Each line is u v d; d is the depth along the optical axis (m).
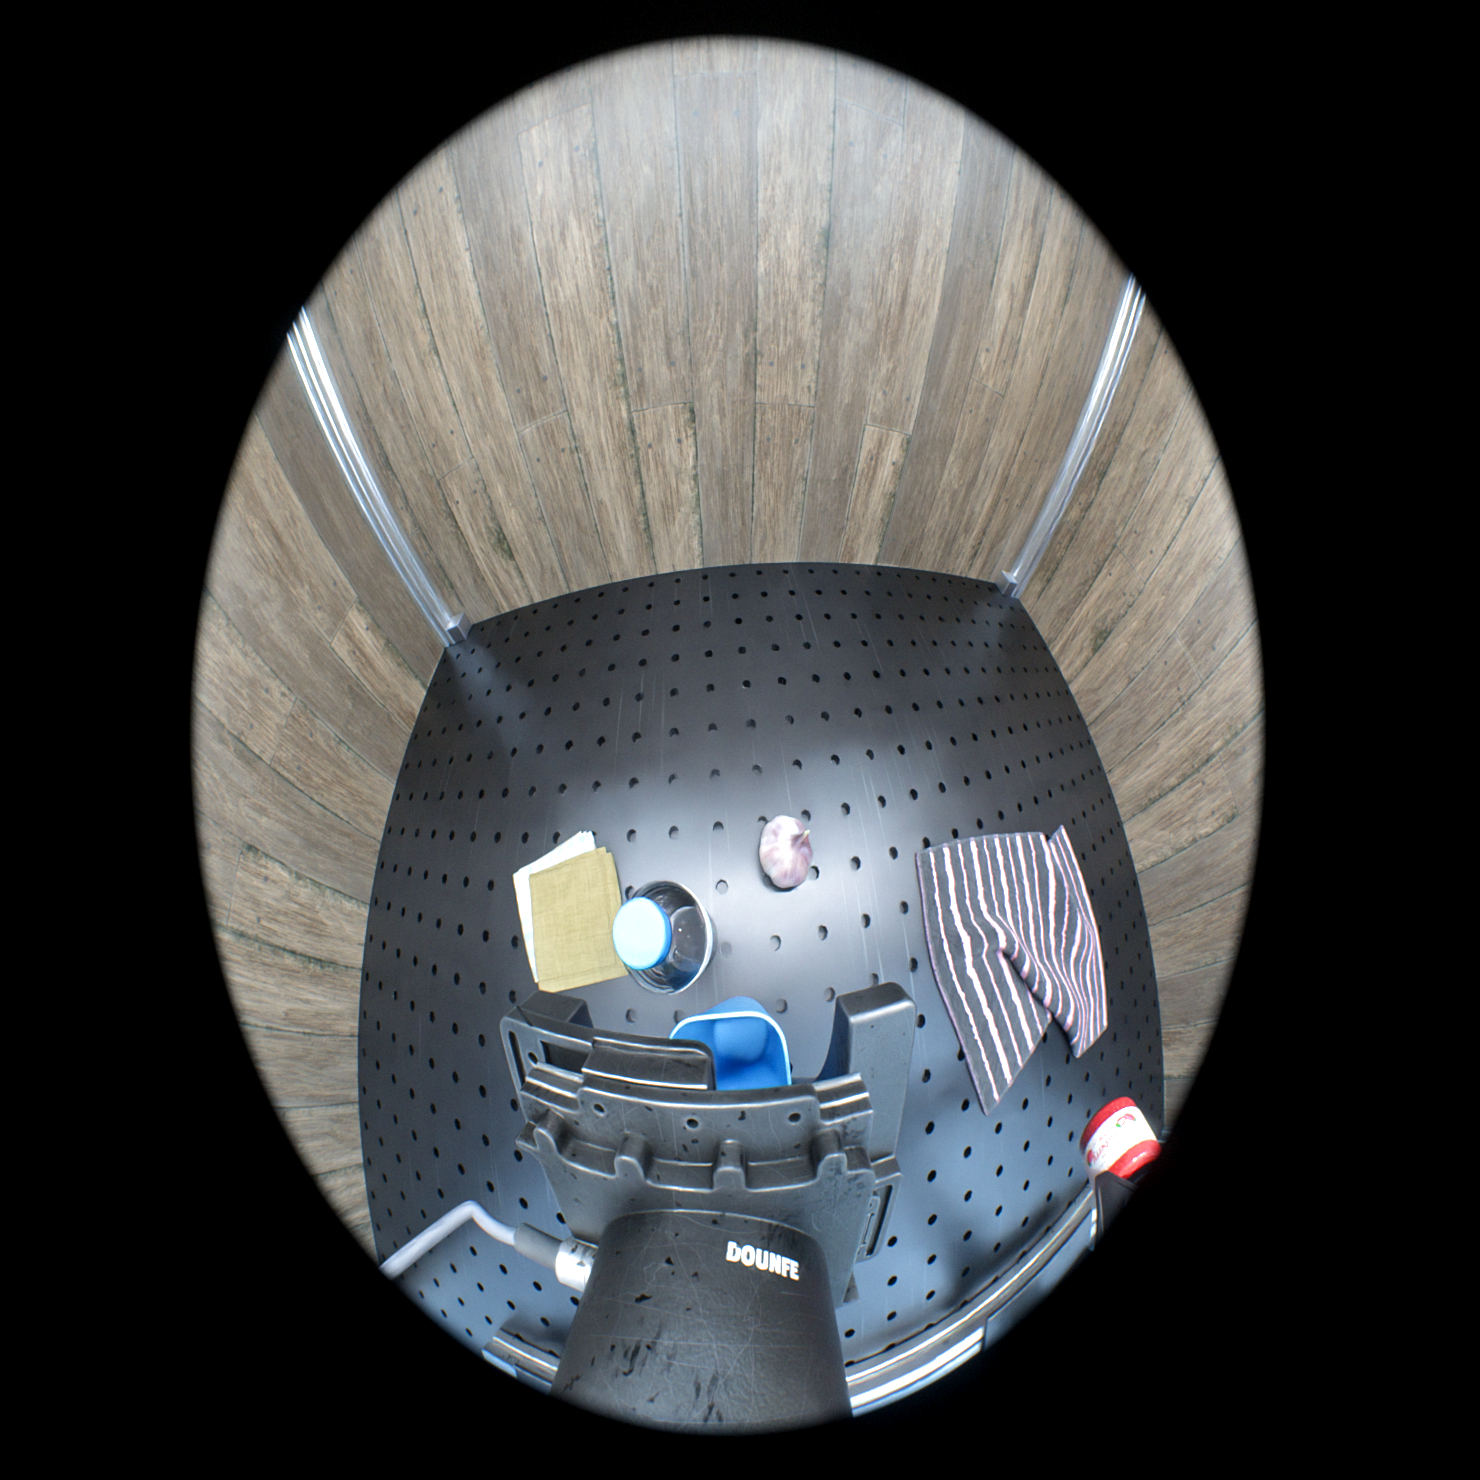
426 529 0.327
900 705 0.380
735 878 0.295
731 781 0.340
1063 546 0.355
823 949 0.260
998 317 0.166
